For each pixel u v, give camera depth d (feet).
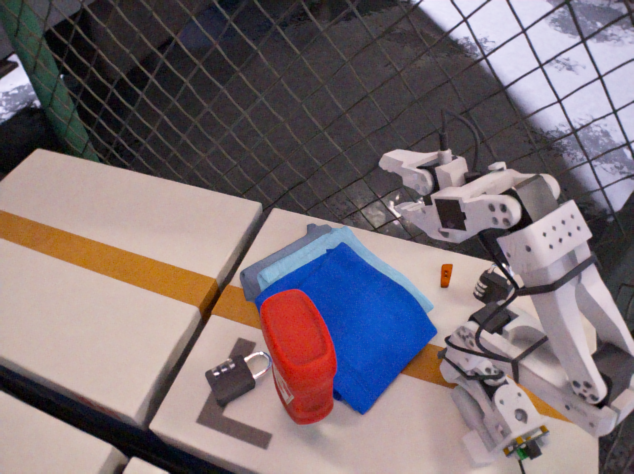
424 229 1.338
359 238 2.087
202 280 1.943
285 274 1.876
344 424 1.534
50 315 1.834
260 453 1.474
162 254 2.043
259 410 1.571
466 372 1.535
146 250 2.061
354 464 1.446
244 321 1.807
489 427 1.421
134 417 1.572
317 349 1.139
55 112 2.824
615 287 2.187
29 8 2.386
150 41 4.784
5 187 2.377
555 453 1.444
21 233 2.144
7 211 2.251
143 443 1.967
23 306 1.864
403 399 1.588
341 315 1.731
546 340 1.154
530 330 1.223
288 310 1.215
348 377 1.565
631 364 0.936
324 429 1.524
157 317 1.825
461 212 1.046
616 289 2.194
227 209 2.225
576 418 1.004
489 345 1.206
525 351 1.134
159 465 2.386
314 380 1.133
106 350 1.728
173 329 1.788
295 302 1.232
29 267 2.004
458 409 1.558
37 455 1.459
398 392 1.606
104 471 1.472
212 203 2.255
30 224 2.183
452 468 1.429
